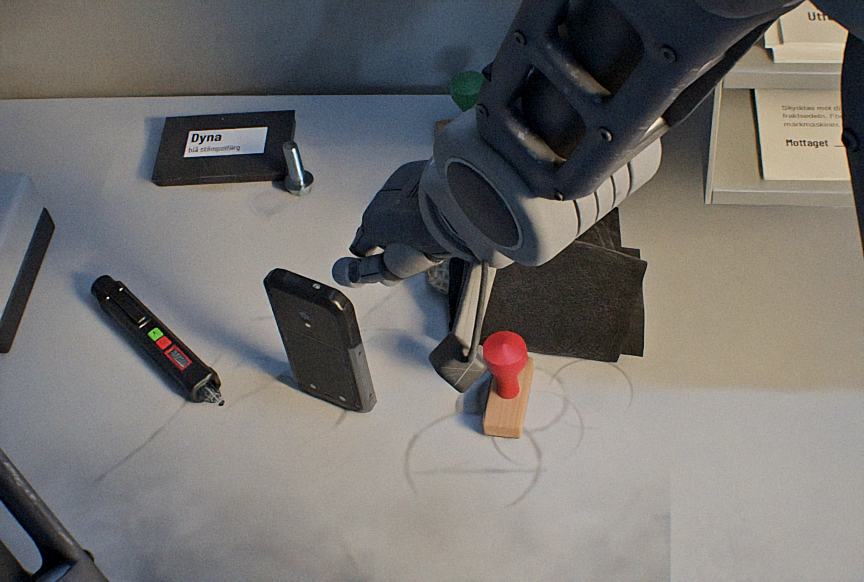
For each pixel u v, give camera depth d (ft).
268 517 2.780
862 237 0.950
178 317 3.153
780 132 2.407
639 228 3.202
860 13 0.795
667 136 3.394
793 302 3.018
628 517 2.705
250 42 3.600
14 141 3.614
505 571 2.652
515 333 2.762
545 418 2.878
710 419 2.838
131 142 3.563
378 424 2.907
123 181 3.469
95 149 3.560
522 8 1.364
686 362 2.939
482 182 1.682
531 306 2.932
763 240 3.144
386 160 3.427
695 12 1.102
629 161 1.716
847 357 2.907
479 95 1.593
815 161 2.354
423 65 3.612
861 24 0.800
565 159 1.591
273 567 2.703
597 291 2.943
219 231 3.320
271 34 3.569
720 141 2.418
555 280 2.951
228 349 3.077
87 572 1.259
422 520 2.744
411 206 2.138
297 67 3.661
